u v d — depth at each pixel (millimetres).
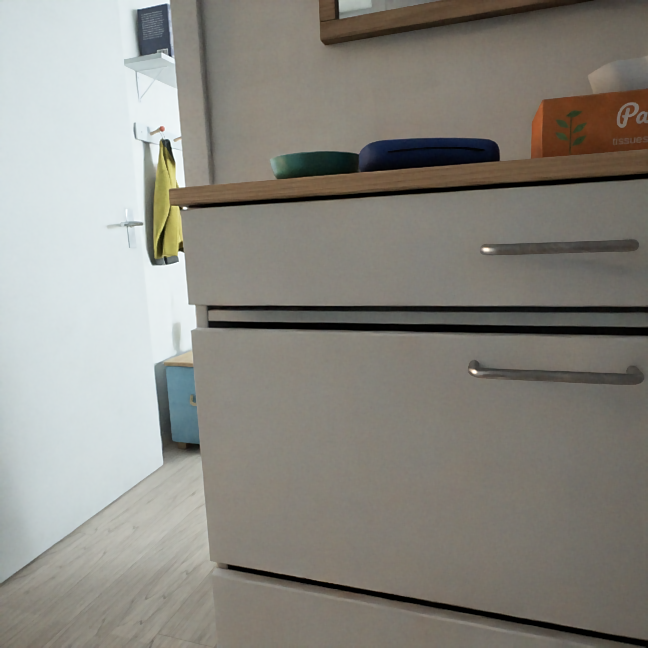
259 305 586
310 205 546
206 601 1373
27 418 1551
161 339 2430
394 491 571
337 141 792
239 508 641
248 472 628
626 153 443
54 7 1635
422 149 547
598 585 518
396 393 551
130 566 1537
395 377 549
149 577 1482
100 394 1848
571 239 473
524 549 536
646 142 520
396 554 583
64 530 1693
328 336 565
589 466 502
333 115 787
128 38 2186
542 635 549
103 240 1856
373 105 766
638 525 497
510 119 711
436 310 550
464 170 487
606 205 460
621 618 517
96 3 1812
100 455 1851
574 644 537
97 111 1822
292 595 638
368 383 559
